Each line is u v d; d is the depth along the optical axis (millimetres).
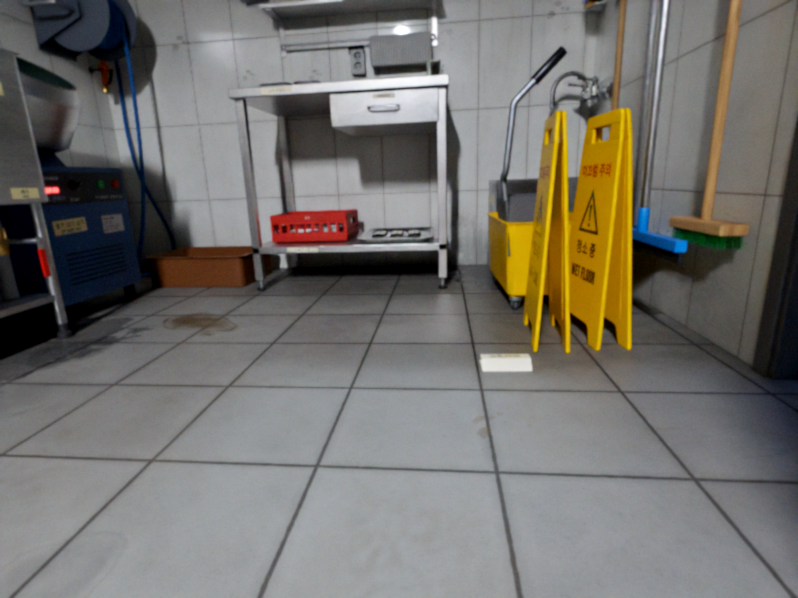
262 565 573
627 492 677
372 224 2505
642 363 1130
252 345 1368
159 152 2532
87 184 1723
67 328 1512
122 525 651
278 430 887
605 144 1185
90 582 558
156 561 585
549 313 1469
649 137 1224
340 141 2409
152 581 556
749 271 1092
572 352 1217
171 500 699
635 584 526
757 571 537
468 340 1338
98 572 572
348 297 1896
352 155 2421
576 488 690
